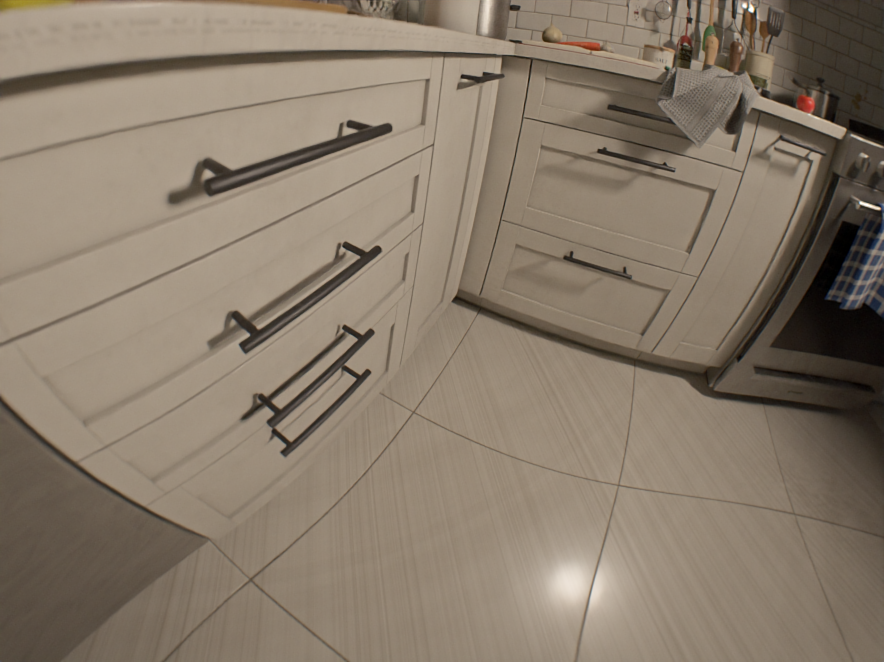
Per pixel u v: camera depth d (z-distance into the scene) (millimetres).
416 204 553
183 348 226
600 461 485
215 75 211
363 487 483
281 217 296
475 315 1063
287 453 307
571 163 793
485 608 178
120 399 166
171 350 215
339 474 511
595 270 796
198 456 229
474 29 635
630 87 670
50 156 129
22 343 99
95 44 118
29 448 78
